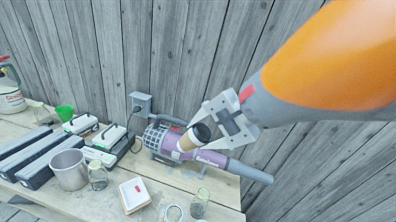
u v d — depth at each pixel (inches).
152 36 24.82
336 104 6.49
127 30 25.33
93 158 25.88
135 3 22.99
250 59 22.75
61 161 22.82
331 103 6.54
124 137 31.15
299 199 34.25
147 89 30.16
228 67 24.12
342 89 5.95
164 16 22.89
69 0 25.38
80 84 34.17
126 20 24.56
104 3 24.18
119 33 25.97
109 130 29.43
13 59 35.74
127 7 23.55
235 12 20.40
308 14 18.64
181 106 30.05
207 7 20.90
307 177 29.86
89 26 26.76
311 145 26.30
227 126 11.66
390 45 4.71
